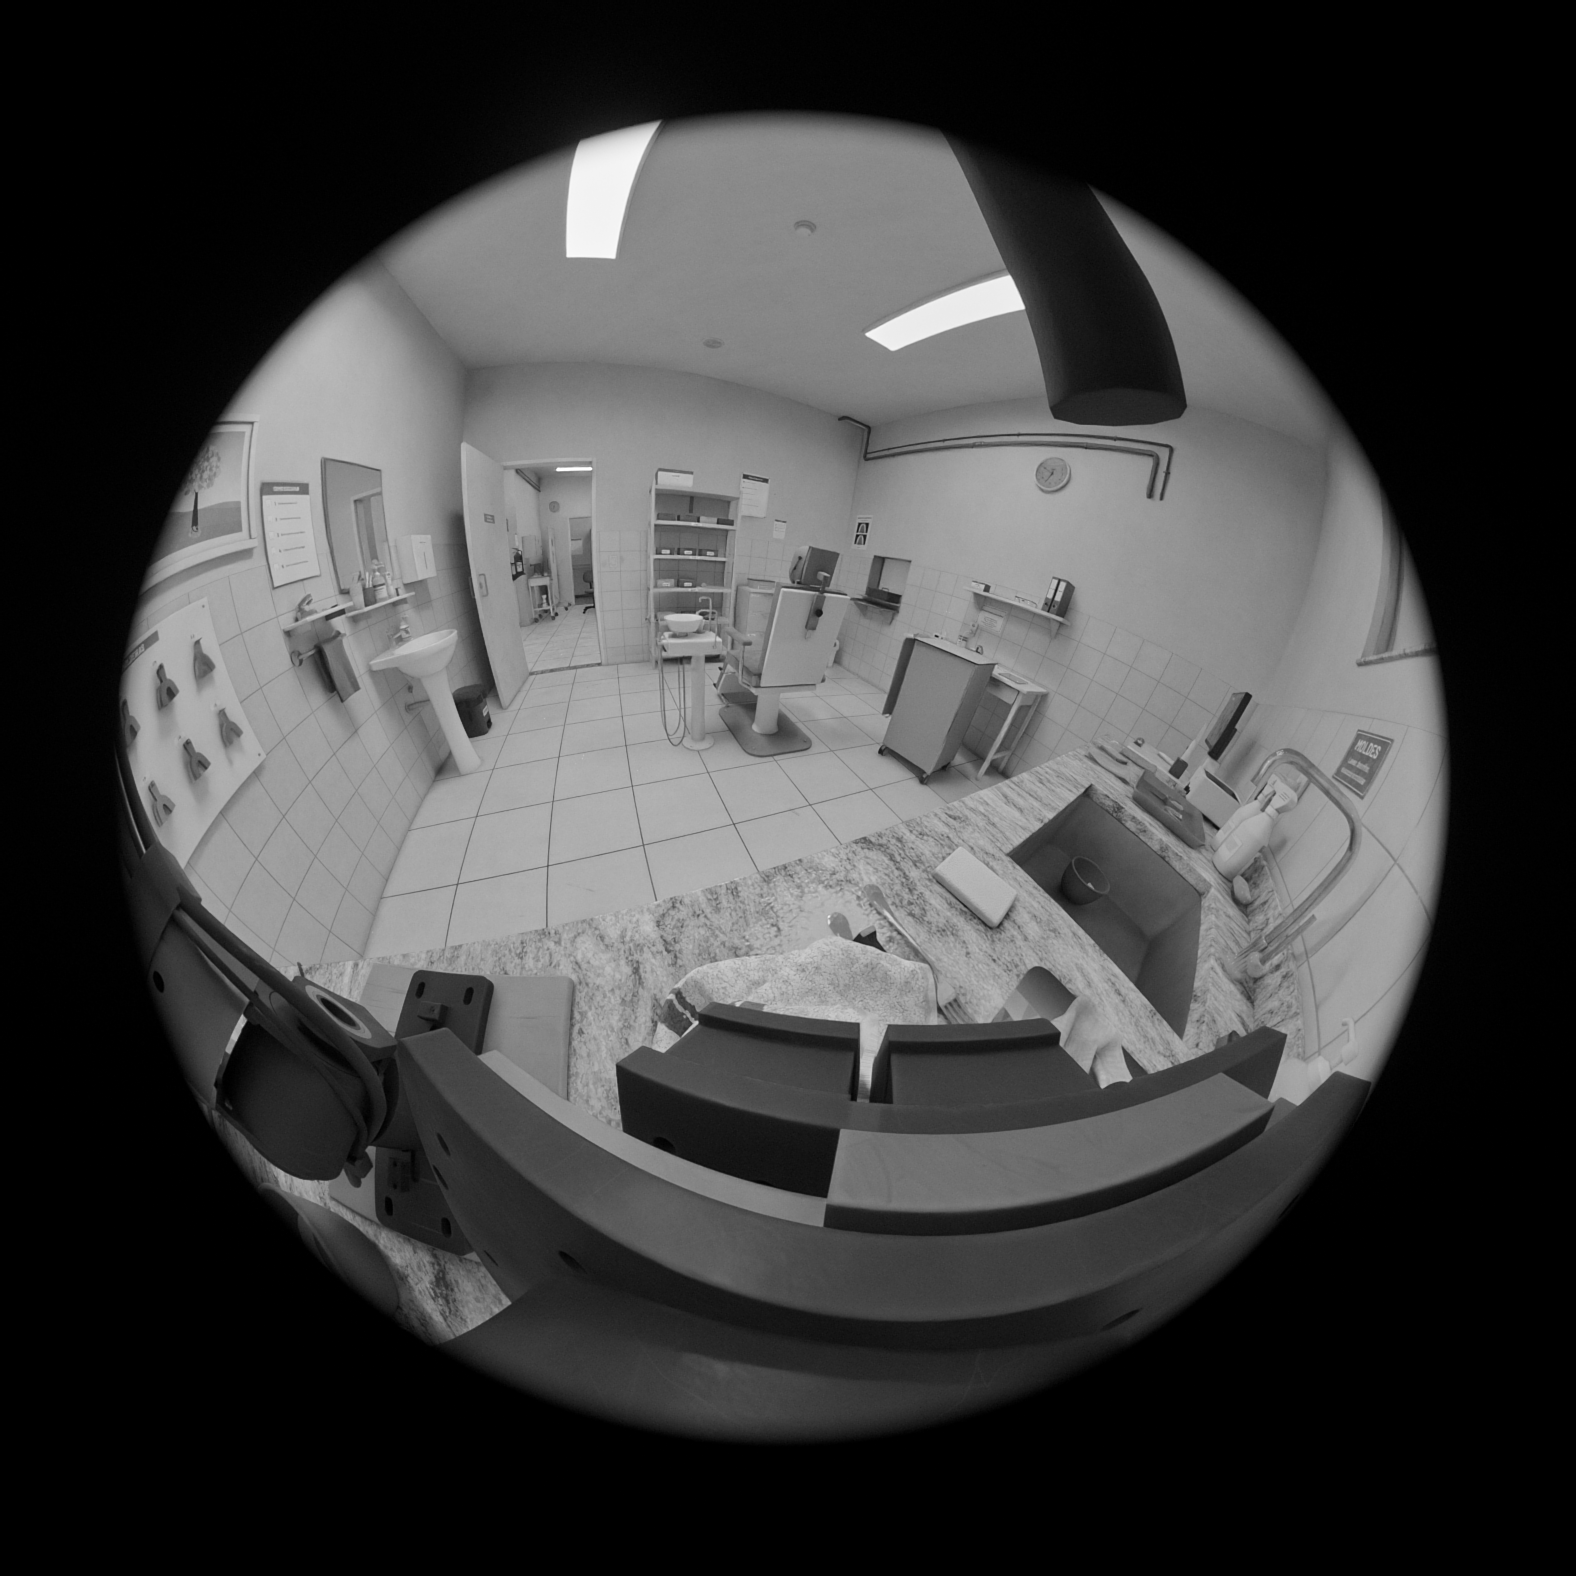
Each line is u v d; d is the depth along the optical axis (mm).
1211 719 987
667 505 2471
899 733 2146
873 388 1744
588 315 770
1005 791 490
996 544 1956
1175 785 693
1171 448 627
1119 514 1118
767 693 1926
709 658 3646
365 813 824
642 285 620
